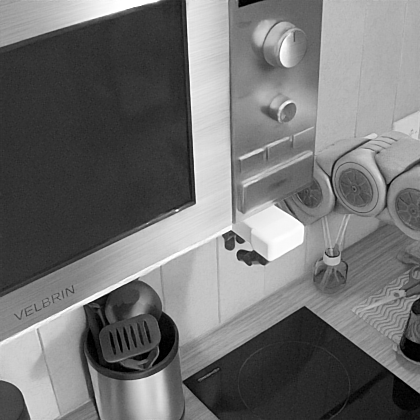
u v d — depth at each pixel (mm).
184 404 1120
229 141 574
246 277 1273
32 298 517
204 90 531
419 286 1331
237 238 1038
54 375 1069
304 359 1204
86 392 1136
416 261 1387
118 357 904
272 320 1290
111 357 906
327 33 1105
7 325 513
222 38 518
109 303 961
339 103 1209
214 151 569
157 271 1110
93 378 1022
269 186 627
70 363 1080
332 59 1143
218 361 1207
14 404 926
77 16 433
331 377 1168
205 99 536
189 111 530
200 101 533
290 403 1127
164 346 1109
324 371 1180
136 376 971
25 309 517
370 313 1293
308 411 1112
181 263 1139
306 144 643
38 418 1091
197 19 494
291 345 1232
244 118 574
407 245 1440
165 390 1021
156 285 1124
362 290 1346
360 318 1285
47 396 1081
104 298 1020
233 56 535
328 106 1193
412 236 715
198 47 507
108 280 560
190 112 531
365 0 1127
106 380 990
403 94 1326
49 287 523
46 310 532
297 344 1233
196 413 1122
